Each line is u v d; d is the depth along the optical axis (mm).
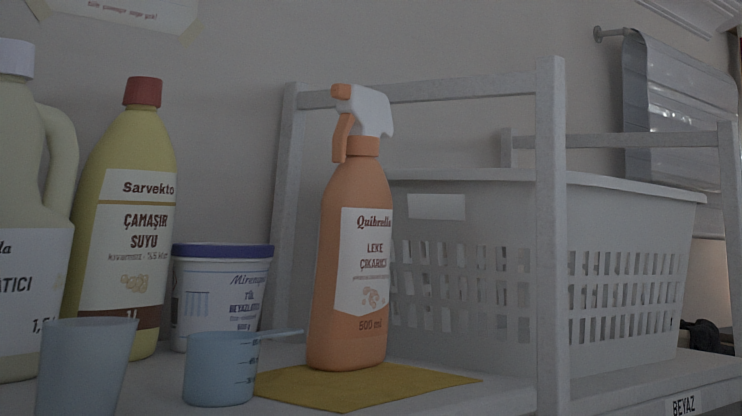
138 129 858
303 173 1184
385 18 1374
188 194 1030
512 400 732
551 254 845
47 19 919
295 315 1142
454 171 996
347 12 1301
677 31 2427
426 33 1460
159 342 948
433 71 1461
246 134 1112
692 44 2508
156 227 852
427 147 1420
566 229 865
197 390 636
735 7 2541
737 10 2569
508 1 1697
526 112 1696
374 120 872
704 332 1728
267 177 1131
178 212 1016
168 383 721
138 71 996
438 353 1005
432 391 718
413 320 1183
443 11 1510
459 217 1338
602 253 1007
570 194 958
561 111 891
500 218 966
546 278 842
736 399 1153
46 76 910
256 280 905
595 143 1459
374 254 827
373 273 823
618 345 1042
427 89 999
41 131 767
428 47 1459
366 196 830
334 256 806
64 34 931
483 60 1594
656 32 2301
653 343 1121
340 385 723
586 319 978
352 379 752
